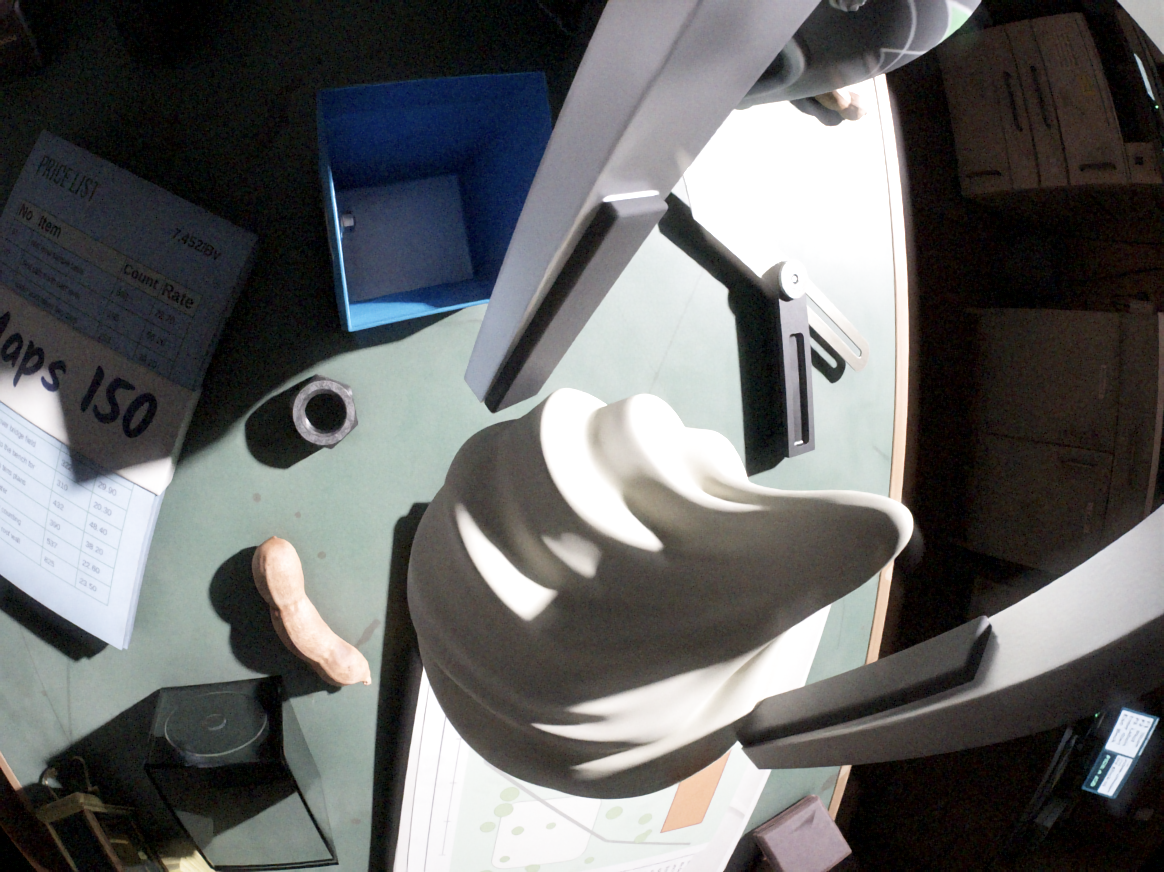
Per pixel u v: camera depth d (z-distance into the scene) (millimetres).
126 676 225
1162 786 945
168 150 220
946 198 1710
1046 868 1289
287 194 252
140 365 206
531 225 54
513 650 54
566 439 64
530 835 331
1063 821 1497
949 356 1760
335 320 270
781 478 403
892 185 438
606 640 52
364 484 283
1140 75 819
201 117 225
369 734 291
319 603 276
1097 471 1319
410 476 293
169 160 221
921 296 1657
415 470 294
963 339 1800
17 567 174
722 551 53
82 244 185
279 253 254
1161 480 1183
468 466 64
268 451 260
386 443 286
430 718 292
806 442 389
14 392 173
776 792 457
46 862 493
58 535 188
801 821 446
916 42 177
